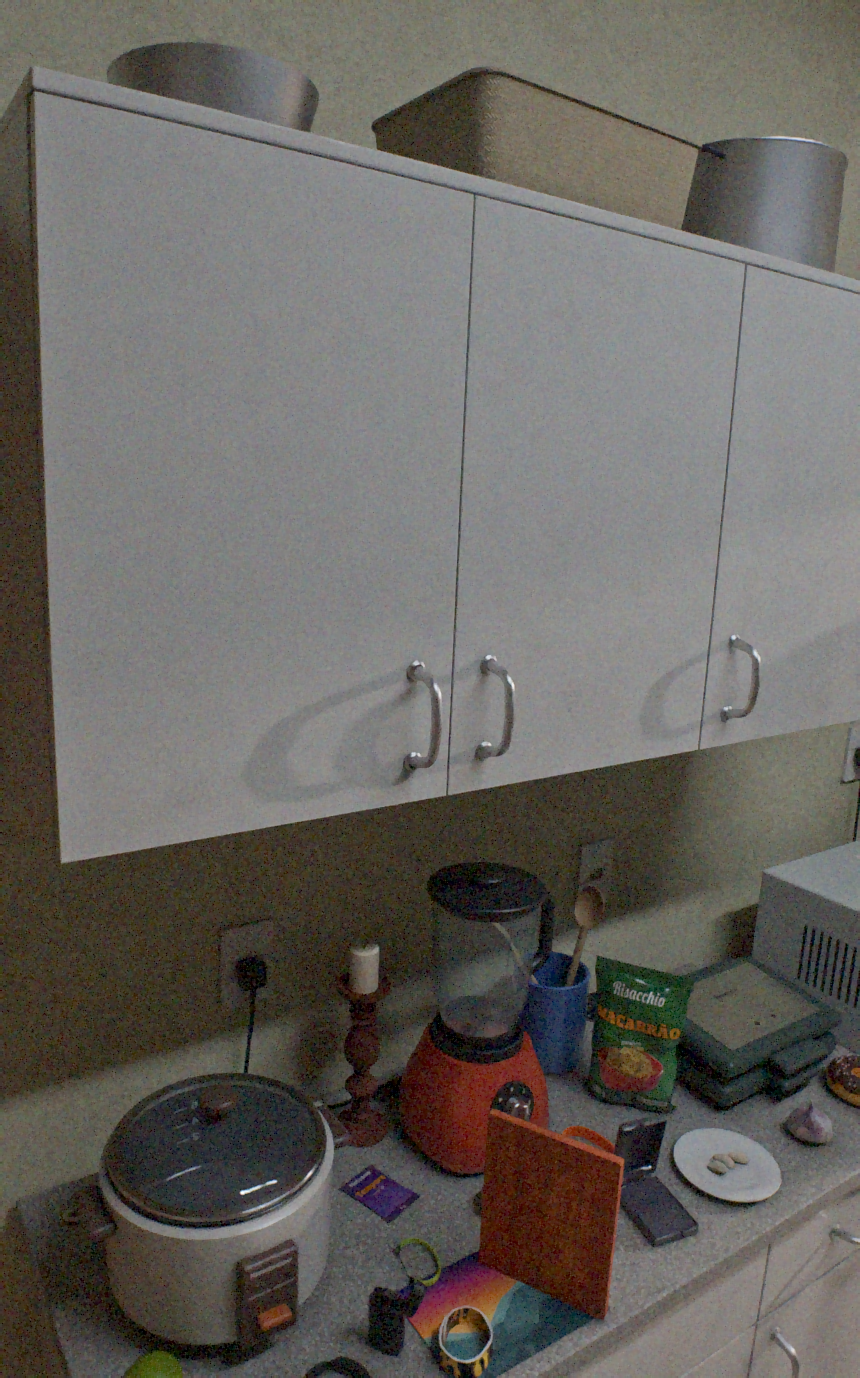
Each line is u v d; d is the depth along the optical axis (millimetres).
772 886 1702
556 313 949
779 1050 1380
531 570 997
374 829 1335
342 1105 1332
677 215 1089
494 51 1196
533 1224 1016
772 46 1463
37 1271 1028
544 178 969
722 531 1152
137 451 748
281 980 1298
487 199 878
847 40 1556
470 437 921
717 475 1127
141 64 790
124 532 755
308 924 1304
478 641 976
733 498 1151
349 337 830
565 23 1246
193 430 770
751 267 1091
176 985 1209
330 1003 1352
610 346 996
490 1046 1212
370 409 855
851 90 1585
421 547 915
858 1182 1240
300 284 795
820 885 1655
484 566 961
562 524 1008
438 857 1410
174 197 724
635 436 1041
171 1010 1212
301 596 854
